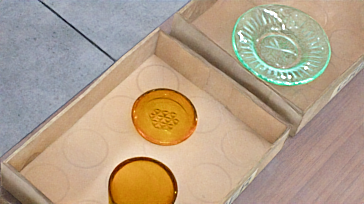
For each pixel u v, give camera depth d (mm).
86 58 2236
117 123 1263
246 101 1263
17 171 1142
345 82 1332
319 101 1279
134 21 2321
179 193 1218
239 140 1278
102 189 1204
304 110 1255
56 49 2238
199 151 1259
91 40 2269
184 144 1261
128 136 1254
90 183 1206
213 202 1219
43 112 2135
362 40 1411
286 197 1244
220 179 1240
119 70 1268
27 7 2294
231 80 1265
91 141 1241
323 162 1284
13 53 2212
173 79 1317
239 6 1411
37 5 2302
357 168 1287
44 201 1127
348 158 1294
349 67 1313
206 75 1287
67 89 2179
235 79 1308
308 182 1263
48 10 2299
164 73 1321
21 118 2117
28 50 2223
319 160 1285
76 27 2283
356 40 1409
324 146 1299
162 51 1319
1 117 2110
